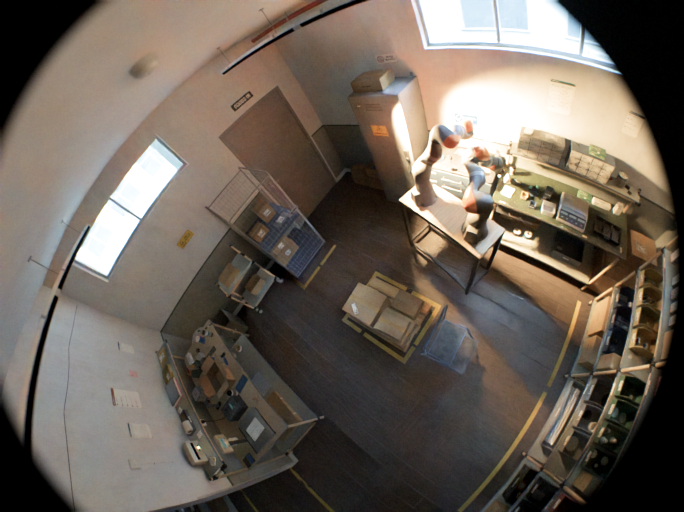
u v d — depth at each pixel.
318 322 3.013
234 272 2.977
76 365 1.190
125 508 0.590
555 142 1.166
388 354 2.429
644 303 0.656
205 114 2.108
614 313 0.997
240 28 1.038
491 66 1.147
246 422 1.798
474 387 1.852
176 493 0.957
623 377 0.621
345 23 1.500
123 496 0.654
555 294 1.787
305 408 2.334
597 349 1.120
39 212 0.443
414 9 1.071
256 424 1.747
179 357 2.566
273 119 2.744
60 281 0.649
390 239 3.102
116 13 0.128
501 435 1.488
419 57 1.489
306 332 3.021
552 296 1.799
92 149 0.688
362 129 2.316
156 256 2.416
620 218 1.030
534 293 1.925
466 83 1.443
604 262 1.331
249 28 1.280
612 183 0.948
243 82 2.196
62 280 0.666
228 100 2.203
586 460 0.541
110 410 1.163
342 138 3.382
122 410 1.265
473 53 1.149
